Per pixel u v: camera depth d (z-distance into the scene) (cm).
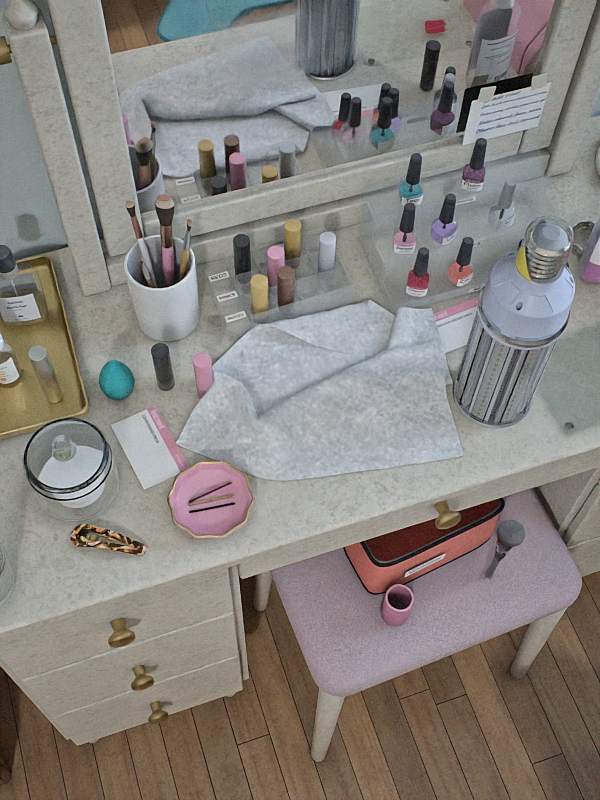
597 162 131.4
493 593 135.6
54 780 165.5
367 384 112.9
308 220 123.1
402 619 130.5
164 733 169.4
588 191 130.4
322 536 107.5
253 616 179.6
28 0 86.9
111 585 103.0
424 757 168.1
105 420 112.6
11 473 109.1
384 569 126.5
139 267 114.8
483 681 174.6
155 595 110.3
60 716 137.1
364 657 131.2
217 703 172.0
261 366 116.1
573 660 176.7
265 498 108.1
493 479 110.1
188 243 108.4
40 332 117.8
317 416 112.0
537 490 150.3
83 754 167.5
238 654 141.3
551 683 174.6
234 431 111.8
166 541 105.5
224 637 131.4
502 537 122.7
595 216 128.4
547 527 141.0
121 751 167.8
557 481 142.2
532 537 139.7
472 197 119.6
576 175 131.8
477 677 174.9
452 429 112.4
